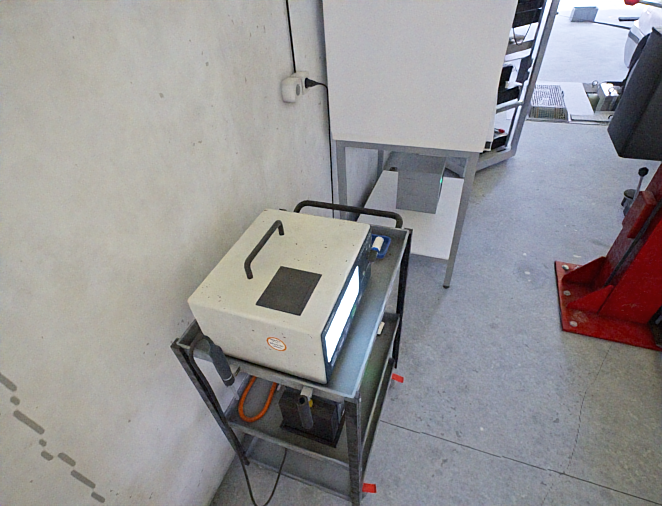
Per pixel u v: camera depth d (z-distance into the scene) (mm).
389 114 1548
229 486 1422
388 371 1601
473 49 1295
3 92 541
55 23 588
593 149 3192
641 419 1498
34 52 568
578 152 3172
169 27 797
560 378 1654
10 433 643
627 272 1667
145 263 860
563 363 1707
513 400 1594
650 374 1638
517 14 2397
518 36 2608
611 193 2686
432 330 1897
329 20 1394
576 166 3002
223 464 1423
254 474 1447
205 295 762
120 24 691
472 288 2093
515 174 2977
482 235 2435
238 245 879
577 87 4312
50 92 600
